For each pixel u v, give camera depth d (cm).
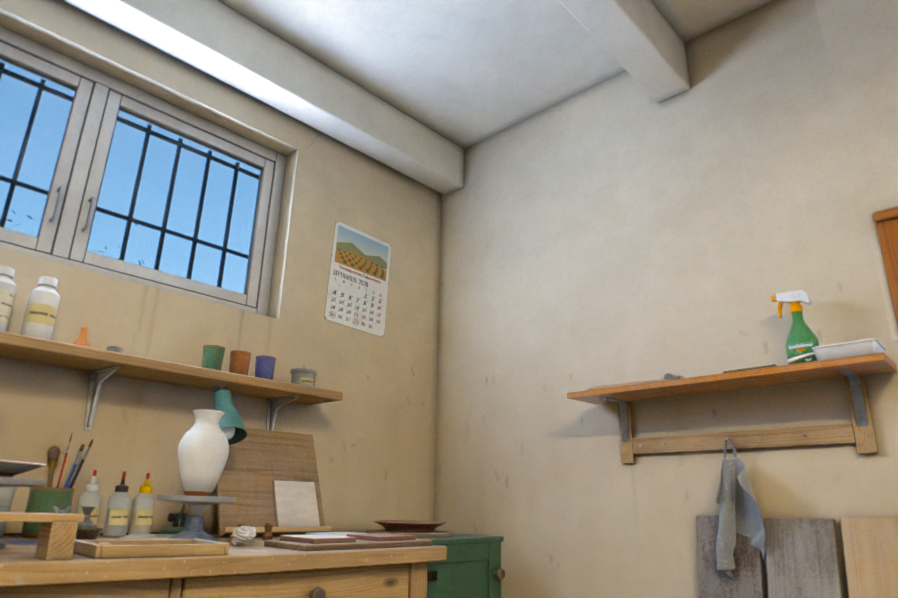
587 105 248.3
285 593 128.1
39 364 159.7
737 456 176.1
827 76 184.1
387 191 271.6
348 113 242.7
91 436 165.4
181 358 188.5
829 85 183.0
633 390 181.7
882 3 177.5
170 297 189.9
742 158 197.1
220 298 211.6
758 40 202.8
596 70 239.2
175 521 169.4
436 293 281.4
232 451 184.1
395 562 146.1
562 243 240.0
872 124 172.0
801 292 164.8
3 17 172.8
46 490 143.0
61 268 168.5
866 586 143.5
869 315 161.4
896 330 156.2
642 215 218.1
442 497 250.7
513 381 240.1
